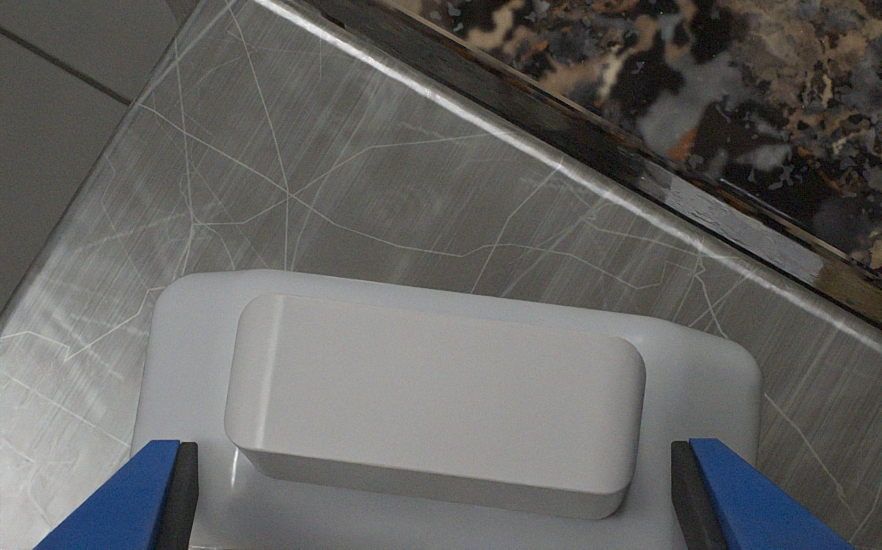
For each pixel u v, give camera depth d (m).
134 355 0.357
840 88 0.382
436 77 0.416
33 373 0.356
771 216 0.379
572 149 0.406
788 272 0.402
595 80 0.383
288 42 0.365
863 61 0.382
